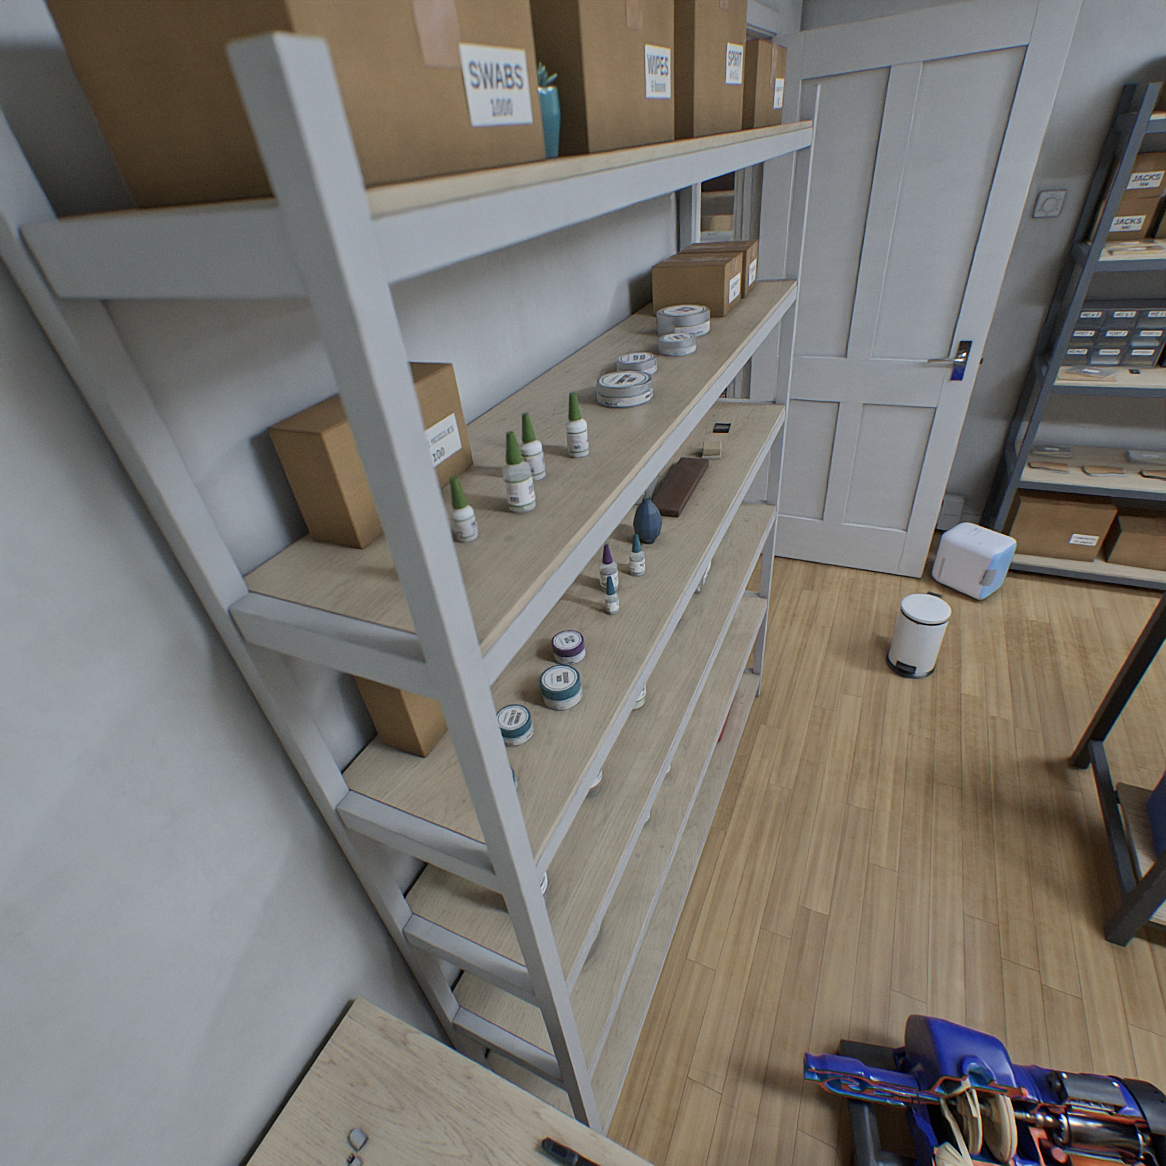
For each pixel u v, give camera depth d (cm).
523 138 52.0
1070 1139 116.9
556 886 101.4
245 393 62.7
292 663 74.3
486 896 101.2
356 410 37.6
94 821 57.0
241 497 64.3
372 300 34.4
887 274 232.5
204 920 69.7
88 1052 60.7
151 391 54.7
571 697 88.2
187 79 37.6
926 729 223.1
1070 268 245.5
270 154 30.3
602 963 125.0
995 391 282.5
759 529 183.9
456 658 48.5
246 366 62.2
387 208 34.7
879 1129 137.4
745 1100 143.5
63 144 46.5
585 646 99.8
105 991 61.0
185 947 68.1
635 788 115.3
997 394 282.9
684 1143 138.5
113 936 60.7
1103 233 209.7
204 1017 72.2
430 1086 84.5
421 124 42.0
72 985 58.1
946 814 195.8
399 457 38.7
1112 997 153.2
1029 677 238.2
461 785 80.1
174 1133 71.5
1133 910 153.6
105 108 41.5
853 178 220.8
